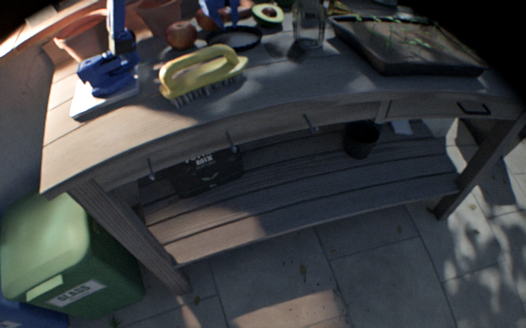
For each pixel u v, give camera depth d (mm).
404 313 1189
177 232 1083
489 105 475
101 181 554
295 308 1251
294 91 443
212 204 1099
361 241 1259
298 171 1066
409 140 1036
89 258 845
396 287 1210
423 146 1024
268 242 1309
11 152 828
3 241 879
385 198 1008
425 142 1026
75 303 1098
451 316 1156
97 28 415
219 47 384
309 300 1249
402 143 1037
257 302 1274
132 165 542
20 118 714
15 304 995
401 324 1184
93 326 1352
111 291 1121
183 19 539
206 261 1330
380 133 1015
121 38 386
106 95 485
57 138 499
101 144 474
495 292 1137
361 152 991
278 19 462
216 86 458
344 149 1059
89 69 430
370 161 1039
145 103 480
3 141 764
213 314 1289
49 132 508
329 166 1055
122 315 1341
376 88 428
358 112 524
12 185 980
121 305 1301
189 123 455
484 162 762
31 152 877
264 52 473
